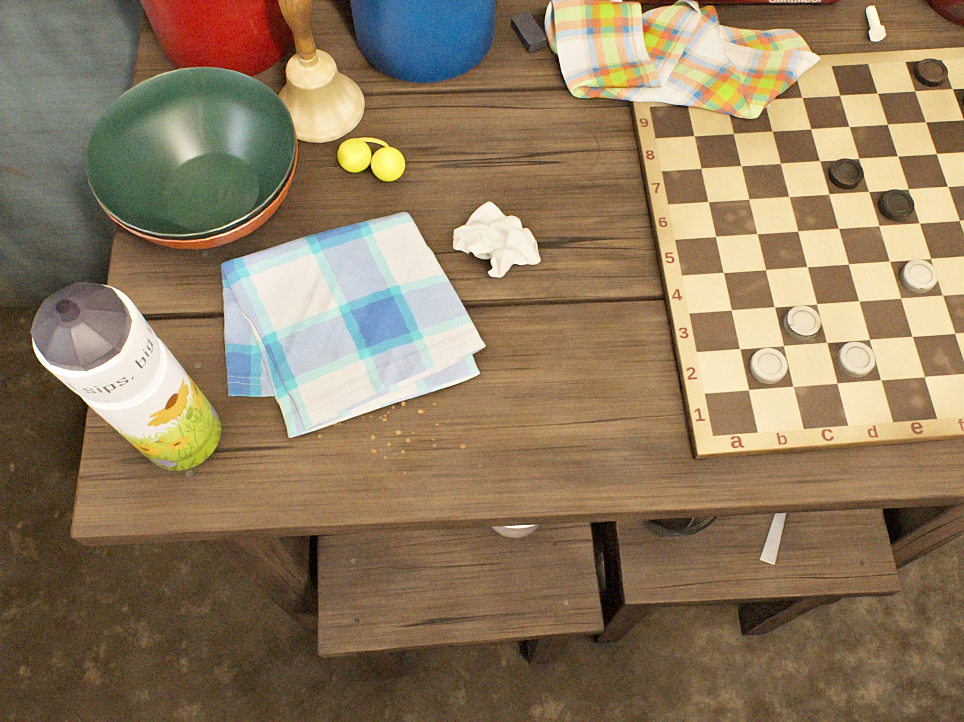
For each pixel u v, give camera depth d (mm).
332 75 817
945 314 775
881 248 801
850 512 1027
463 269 799
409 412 744
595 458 731
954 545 1462
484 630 967
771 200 819
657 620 1406
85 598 1404
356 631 965
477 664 1375
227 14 806
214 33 821
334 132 848
